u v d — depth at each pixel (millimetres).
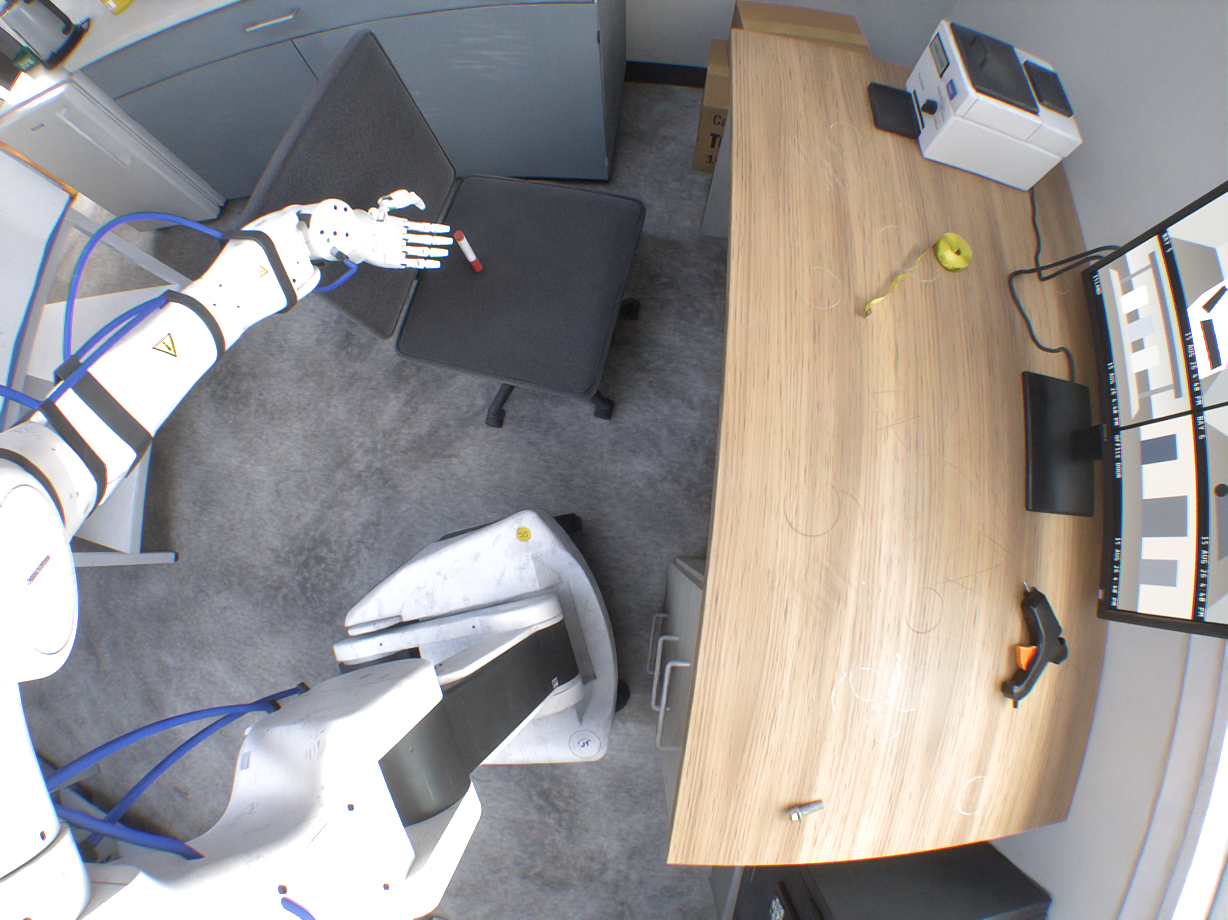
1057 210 670
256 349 1465
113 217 1609
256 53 828
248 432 1428
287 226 456
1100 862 431
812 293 656
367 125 669
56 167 991
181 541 1388
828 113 699
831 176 681
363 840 286
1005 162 619
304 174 587
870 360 641
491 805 1260
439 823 407
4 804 74
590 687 988
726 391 641
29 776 90
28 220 671
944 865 647
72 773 142
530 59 942
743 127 697
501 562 978
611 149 1374
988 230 665
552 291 964
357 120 639
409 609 970
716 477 630
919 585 600
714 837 564
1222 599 294
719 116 1228
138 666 1332
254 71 886
